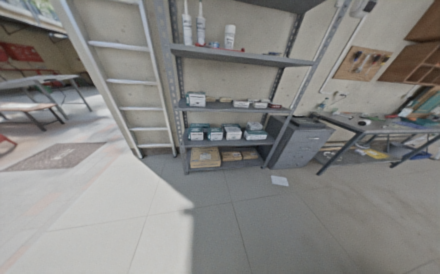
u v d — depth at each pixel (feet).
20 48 12.076
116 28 2.595
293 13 2.916
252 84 3.851
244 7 2.712
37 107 5.648
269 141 3.945
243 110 2.943
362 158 5.036
